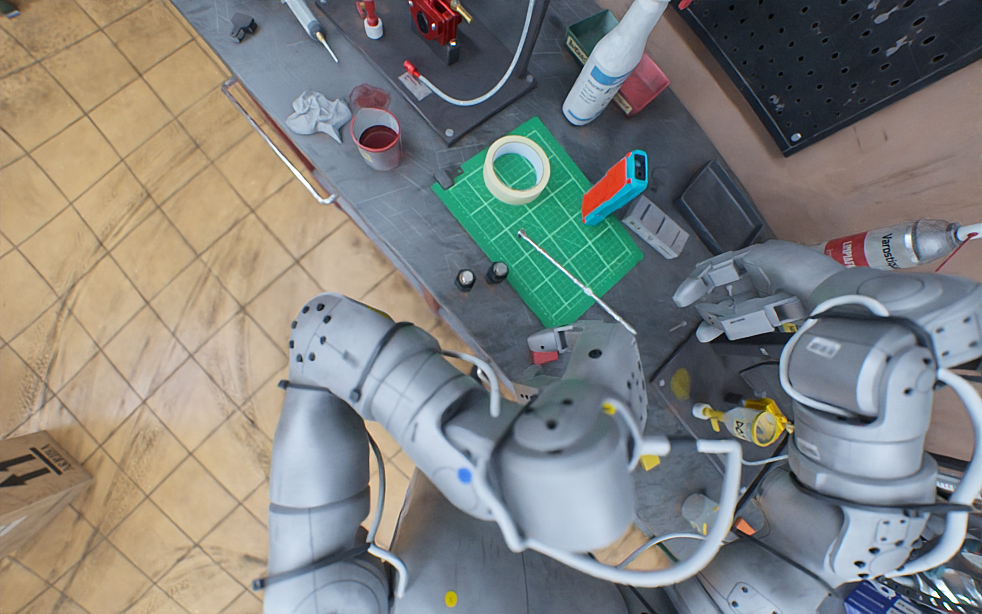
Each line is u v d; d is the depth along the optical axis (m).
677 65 0.421
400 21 0.359
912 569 0.139
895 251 0.281
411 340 0.152
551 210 0.395
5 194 0.934
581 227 0.403
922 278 0.124
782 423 0.386
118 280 1.018
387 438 1.206
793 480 0.170
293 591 0.126
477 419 0.131
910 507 0.119
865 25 0.248
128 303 1.025
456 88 0.371
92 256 0.997
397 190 0.362
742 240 0.457
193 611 1.026
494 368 0.990
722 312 0.240
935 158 0.277
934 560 0.132
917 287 0.122
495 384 0.154
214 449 1.077
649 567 1.422
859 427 0.128
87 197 0.995
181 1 0.313
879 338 0.119
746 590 0.162
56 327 0.963
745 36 0.323
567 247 0.398
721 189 0.452
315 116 0.335
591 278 0.403
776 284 0.206
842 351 0.131
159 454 1.032
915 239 0.264
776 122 0.363
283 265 1.147
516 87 0.386
